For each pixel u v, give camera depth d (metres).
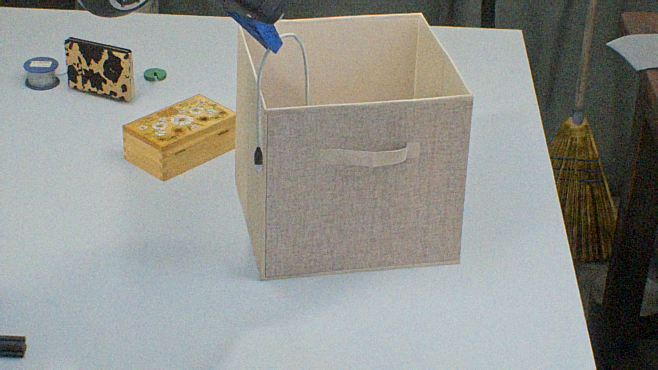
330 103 2.026
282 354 1.708
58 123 2.206
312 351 1.716
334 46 1.977
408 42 1.998
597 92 3.399
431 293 1.833
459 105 1.763
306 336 1.742
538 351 1.732
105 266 1.861
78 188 2.034
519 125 2.256
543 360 1.716
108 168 2.088
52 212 1.974
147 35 2.507
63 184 2.043
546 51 3.340
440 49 1.890
